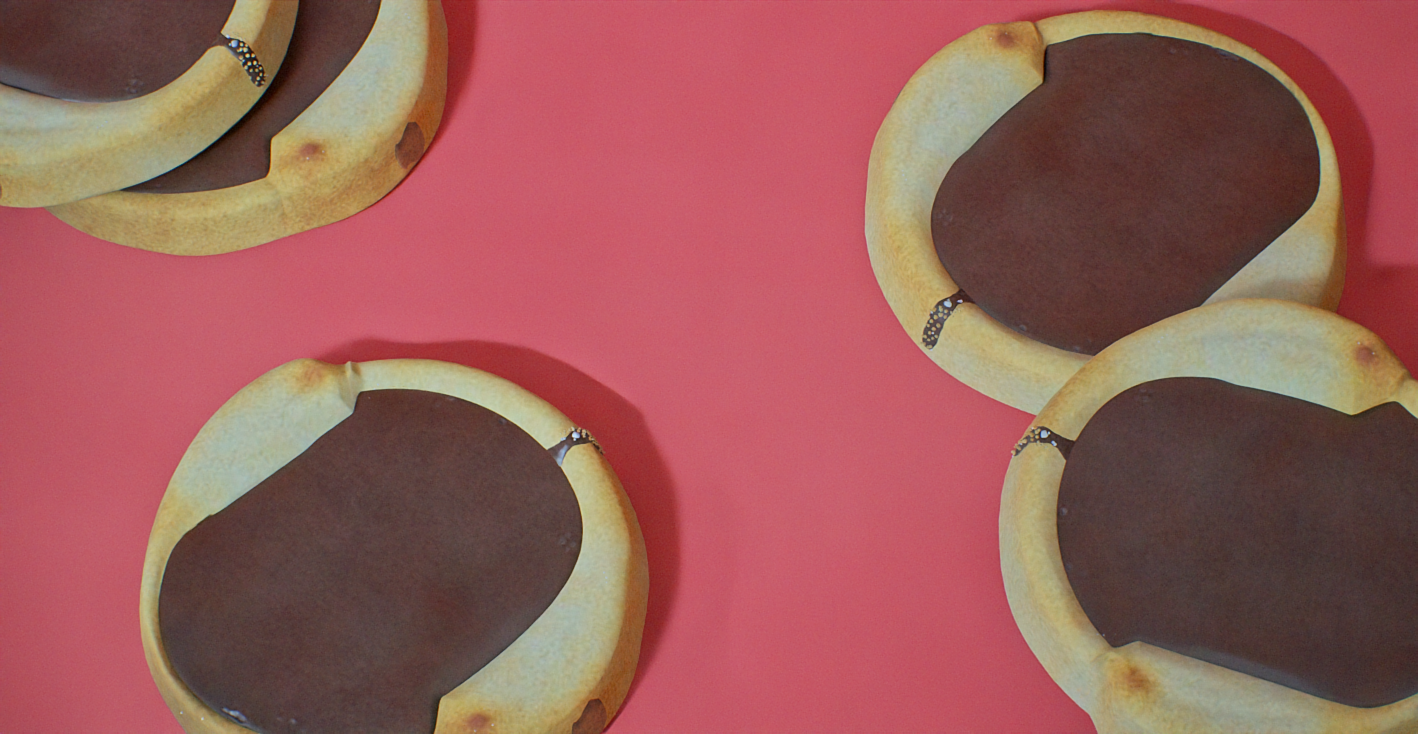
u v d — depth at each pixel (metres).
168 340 0.461
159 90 0.460
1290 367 0.438
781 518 0.448
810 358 0.459
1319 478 0.433
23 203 0.460
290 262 0.466
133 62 0.462
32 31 0.465
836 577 0.444
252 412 0.446
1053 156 0.465
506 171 0.473
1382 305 0.462
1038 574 0.426
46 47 0.464
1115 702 0.419
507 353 0.460
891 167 0.463
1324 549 0.428
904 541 0.447
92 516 0.449
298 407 0.446
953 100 0.467
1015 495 0.433
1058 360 0.449
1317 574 0.427
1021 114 0.468
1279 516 0.430
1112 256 0.458
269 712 0.428
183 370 0.459
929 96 0.467
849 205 0.470
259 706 0.429
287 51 0.473
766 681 0.438
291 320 0.462
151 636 0.433
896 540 0.447
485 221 0.469
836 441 0.453
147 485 0.451
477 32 0.483
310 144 0.464
